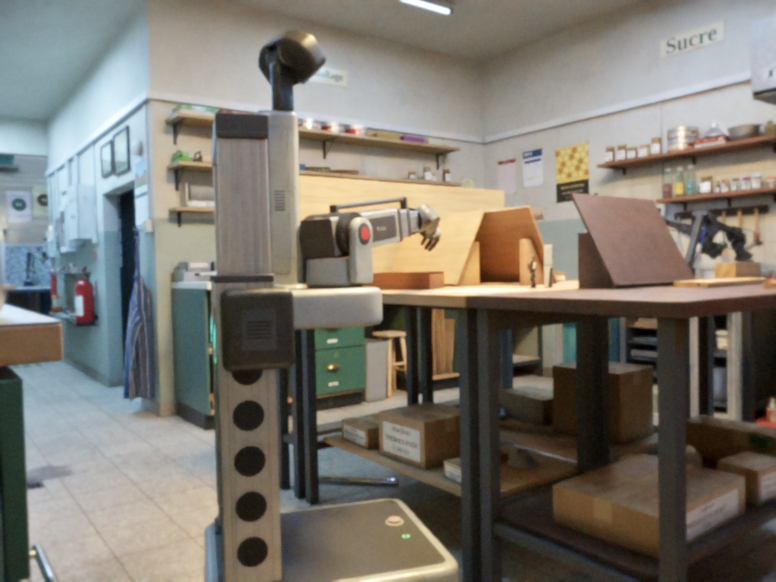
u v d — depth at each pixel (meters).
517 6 4.624
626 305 1.358
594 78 4.919
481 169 5.889
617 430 2.385
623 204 2.131
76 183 5.943
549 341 5.367
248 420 1.335
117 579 1.976
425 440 2.144
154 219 4.164
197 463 3.160
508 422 2.673
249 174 1.333
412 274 2.221
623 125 4.735
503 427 2.688
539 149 5.372
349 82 5.031
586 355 2.112
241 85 4.502
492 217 2.541
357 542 1.588
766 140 3.772
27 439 3.701
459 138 5.674
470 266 2.535
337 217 1.534
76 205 5.424
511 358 3.239
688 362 2.488
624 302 1.362
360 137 4.809
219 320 1.314
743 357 3.509
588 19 4.901
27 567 0.524
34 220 9.182
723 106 4.149
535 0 4.526
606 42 4.823
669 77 4.435
